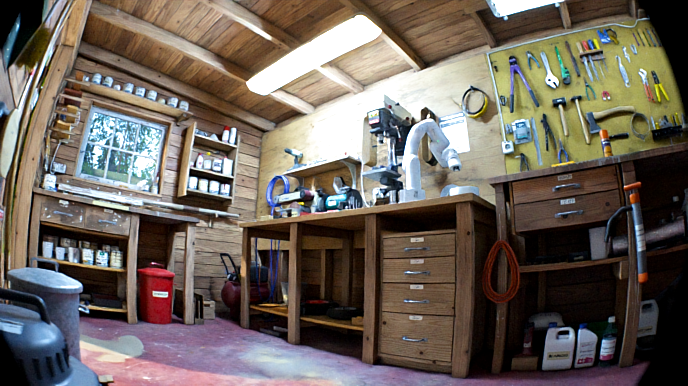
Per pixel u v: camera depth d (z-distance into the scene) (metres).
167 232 2.793
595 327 1.219
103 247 2.117
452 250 1.474
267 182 3.563
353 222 2.161
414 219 1.997
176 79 2.915
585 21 1.556
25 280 0.594
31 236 1.436
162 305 2.169
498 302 1.298
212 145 3.224
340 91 3.100
